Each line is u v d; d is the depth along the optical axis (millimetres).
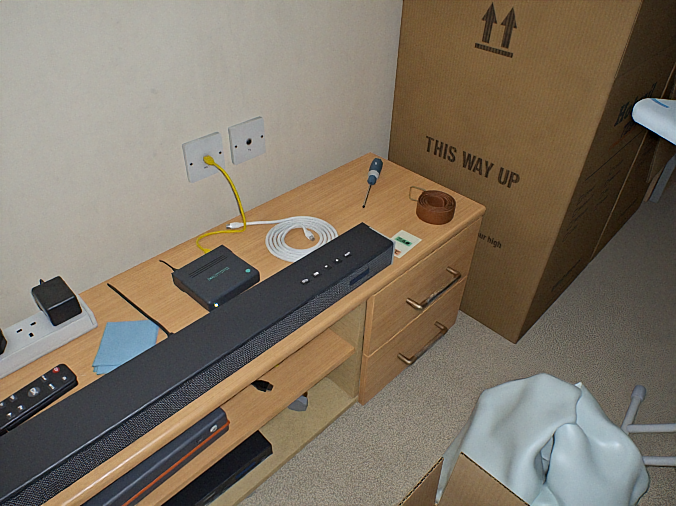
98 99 807
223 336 748
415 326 1182
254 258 984
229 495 994
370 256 903
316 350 1059
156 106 888
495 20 1043
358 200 1153
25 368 763
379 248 921
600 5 888
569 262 1431
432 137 1305
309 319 845
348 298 902
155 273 943
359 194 1173
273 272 953
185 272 901
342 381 1179
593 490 802
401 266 976
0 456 587
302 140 1202
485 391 1045
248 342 749
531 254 1243
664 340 1442
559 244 1223
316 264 882
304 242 1027
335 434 1192
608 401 1275
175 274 896
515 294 1337
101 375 757
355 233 955
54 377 728
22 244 827
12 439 605
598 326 1482
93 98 800
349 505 1060
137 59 822
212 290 866
